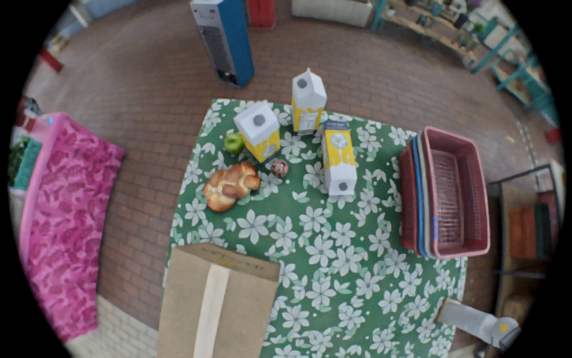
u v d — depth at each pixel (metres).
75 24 2.918
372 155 0.678
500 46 1.300
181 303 0.331
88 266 1.035
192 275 0.353
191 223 0.598
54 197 0.749
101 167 1.228
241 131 0.500
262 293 0.347
